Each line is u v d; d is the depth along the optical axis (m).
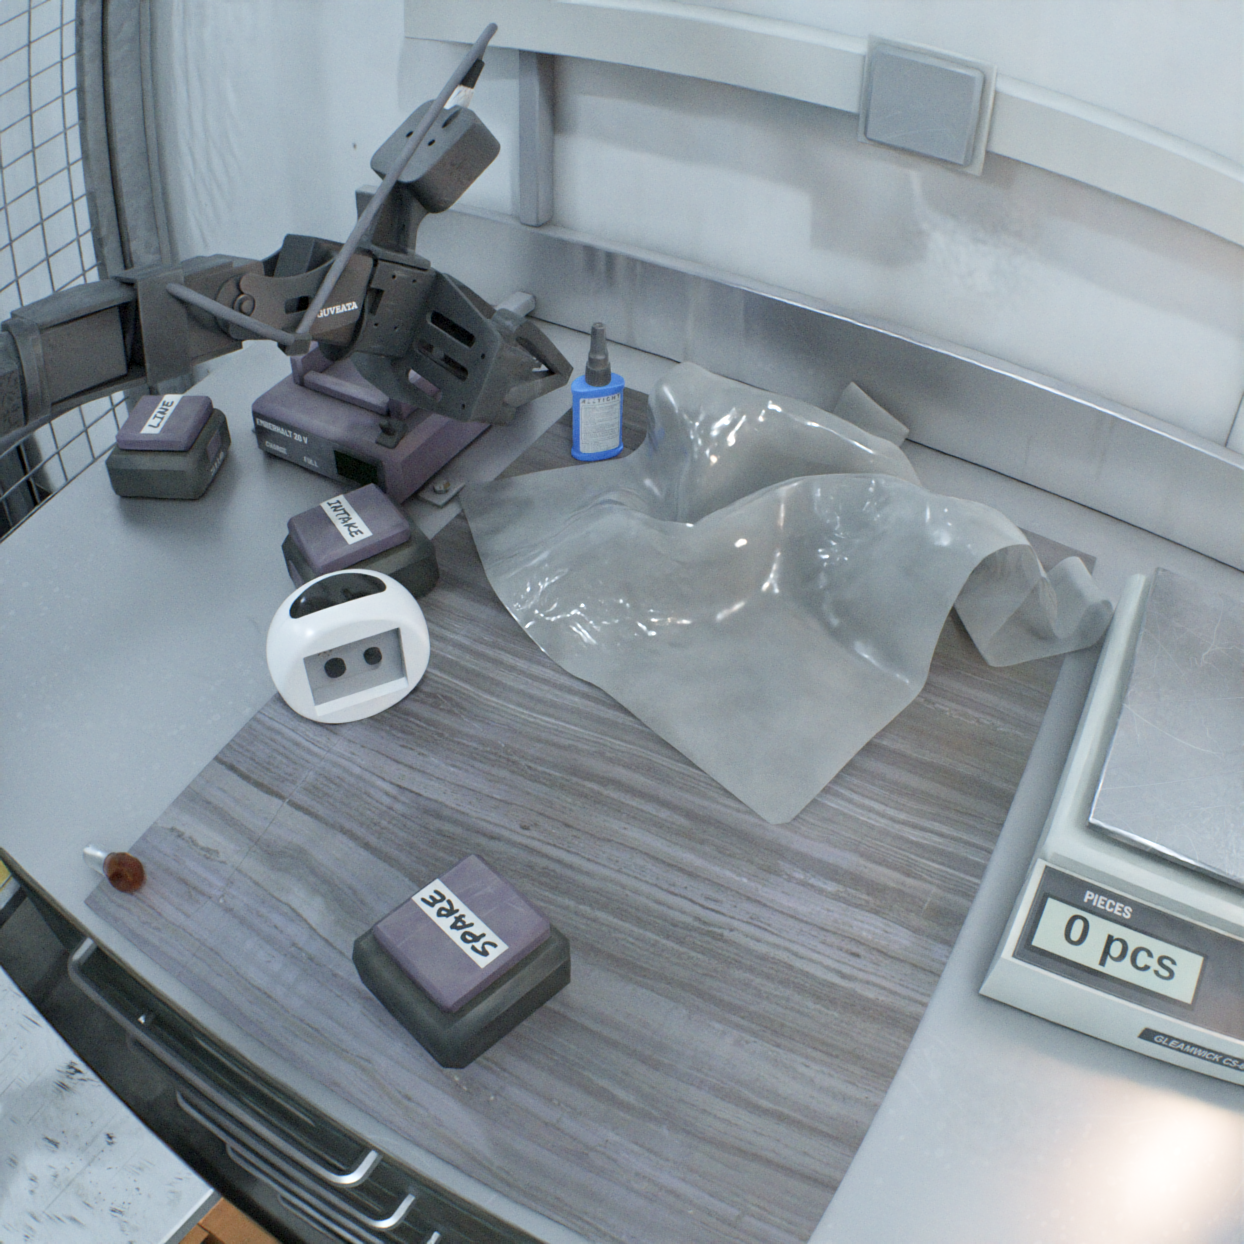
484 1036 0.487
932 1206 0.453
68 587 0.718
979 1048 0.516
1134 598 0.672
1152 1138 0.470
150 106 1.091
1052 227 0.740
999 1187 0.458
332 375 0.825
